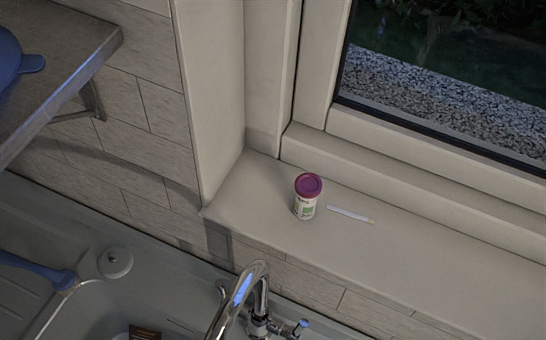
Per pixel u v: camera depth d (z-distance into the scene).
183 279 0.936
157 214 0.827
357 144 0.732
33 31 0.472
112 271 0.932
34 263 0.908
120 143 0.683
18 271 0.939
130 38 0.493
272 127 0.726
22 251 0.962
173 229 0.849
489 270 0.690
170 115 0.571
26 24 0.477
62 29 0.475
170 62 0.495
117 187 0.812
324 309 0.831
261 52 0.617
